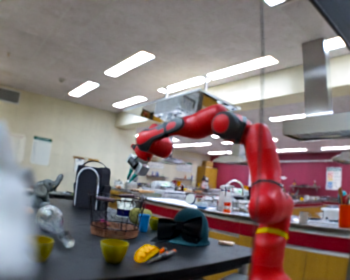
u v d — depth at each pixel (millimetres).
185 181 13633
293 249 2244
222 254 1168
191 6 2382
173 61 3630
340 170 9367
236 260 1105
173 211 3598
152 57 3579
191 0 2292
